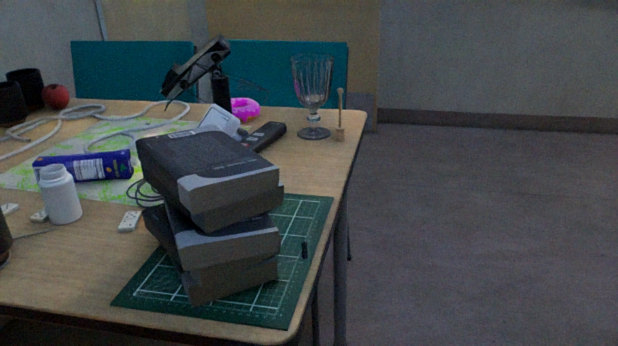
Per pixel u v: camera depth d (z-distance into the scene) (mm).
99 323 558
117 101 1293
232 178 520
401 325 1533
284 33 2827
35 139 1063
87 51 1617
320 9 2720
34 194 831
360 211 2165
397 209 2170
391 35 2886
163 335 543
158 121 1139
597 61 2705
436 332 1501
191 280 557
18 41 1559
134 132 1079
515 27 2719
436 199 2239
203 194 504
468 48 2825
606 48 2666
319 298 1659
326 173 868
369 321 1553
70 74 1807
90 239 700
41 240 702
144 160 598
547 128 2930
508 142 2802
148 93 1613
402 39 2883
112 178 864
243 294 579
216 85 965
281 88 1536
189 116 1166
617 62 2685
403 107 3071
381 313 1584
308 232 694
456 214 2116
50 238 706
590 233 1954
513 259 1818
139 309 564
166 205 592
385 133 2985
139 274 619
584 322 1518
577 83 2781
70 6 1780
